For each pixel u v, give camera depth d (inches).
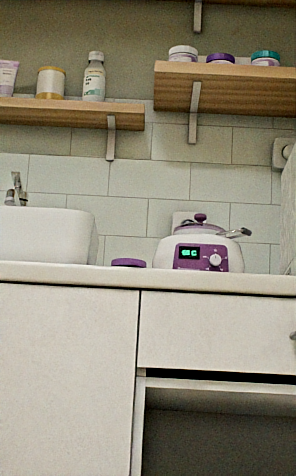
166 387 71.56
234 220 96.08
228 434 90.40
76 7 102.06
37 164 97.46
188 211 96.29
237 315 72.06
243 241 95.56
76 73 100.25
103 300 72.32
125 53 100.80
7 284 72.60
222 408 85.75
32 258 75.91
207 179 97.10
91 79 95.75
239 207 96.40
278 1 100.87
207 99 95.30
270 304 72.26
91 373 71.01
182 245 78.70
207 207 96.39
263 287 72.17
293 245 80.75
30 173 97.23
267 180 97.08
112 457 69.57
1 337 71.64
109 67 100.42
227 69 89.68
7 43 101.06
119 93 99.73
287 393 71.46
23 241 76.11
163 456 89.91
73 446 69.75
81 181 97.03
